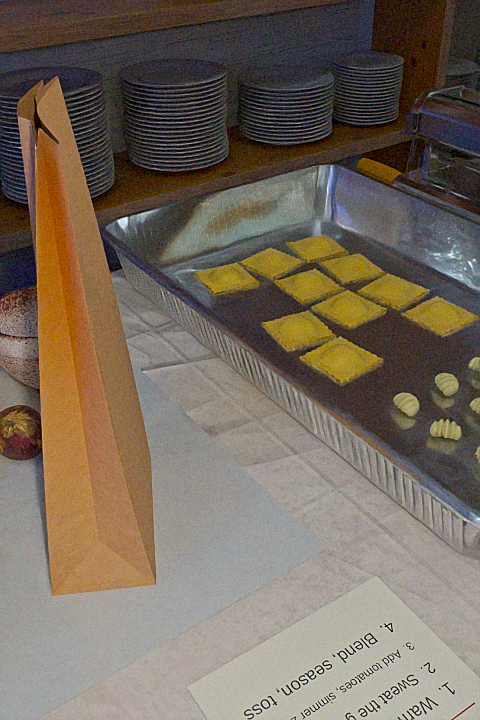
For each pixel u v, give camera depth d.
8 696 0.418
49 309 0.372
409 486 0.494
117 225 0.783
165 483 0.555
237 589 0.475
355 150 2.149
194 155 1.902
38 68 1.809
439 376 0.636
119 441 0.423
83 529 0.461
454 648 0.440
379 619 0.454
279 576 0.484
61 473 0.429
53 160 0.333
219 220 0.851
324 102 2.080
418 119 0.963
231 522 0.522
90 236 0.441
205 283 0.793
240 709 0.408
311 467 0.568
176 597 0.471
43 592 0.475
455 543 0.487
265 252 0.836
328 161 2.108
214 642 0.445
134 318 0.749
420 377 0.655
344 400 0.630
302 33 2.293
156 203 1.842
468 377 0.654
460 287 0.783
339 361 0.662
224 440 0.595
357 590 0.472
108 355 0.433
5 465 0.573
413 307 0.753
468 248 0.773
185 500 0.540
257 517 0.526
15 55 1.838
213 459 0.576
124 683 0.424
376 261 0.836
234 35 2.161
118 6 1.665
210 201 0.838
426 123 0.953
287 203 0.897
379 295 0.769
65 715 0.409
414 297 0.764
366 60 2.241
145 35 2.007
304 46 2.320
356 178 0.885
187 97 1.827
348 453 0.553
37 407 0.631
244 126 2.123
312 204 0.918
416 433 0.594
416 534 0.512
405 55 2.276
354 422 0.506
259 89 2.040
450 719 0.402
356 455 0.543
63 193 0.334
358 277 0.801
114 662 0.434
